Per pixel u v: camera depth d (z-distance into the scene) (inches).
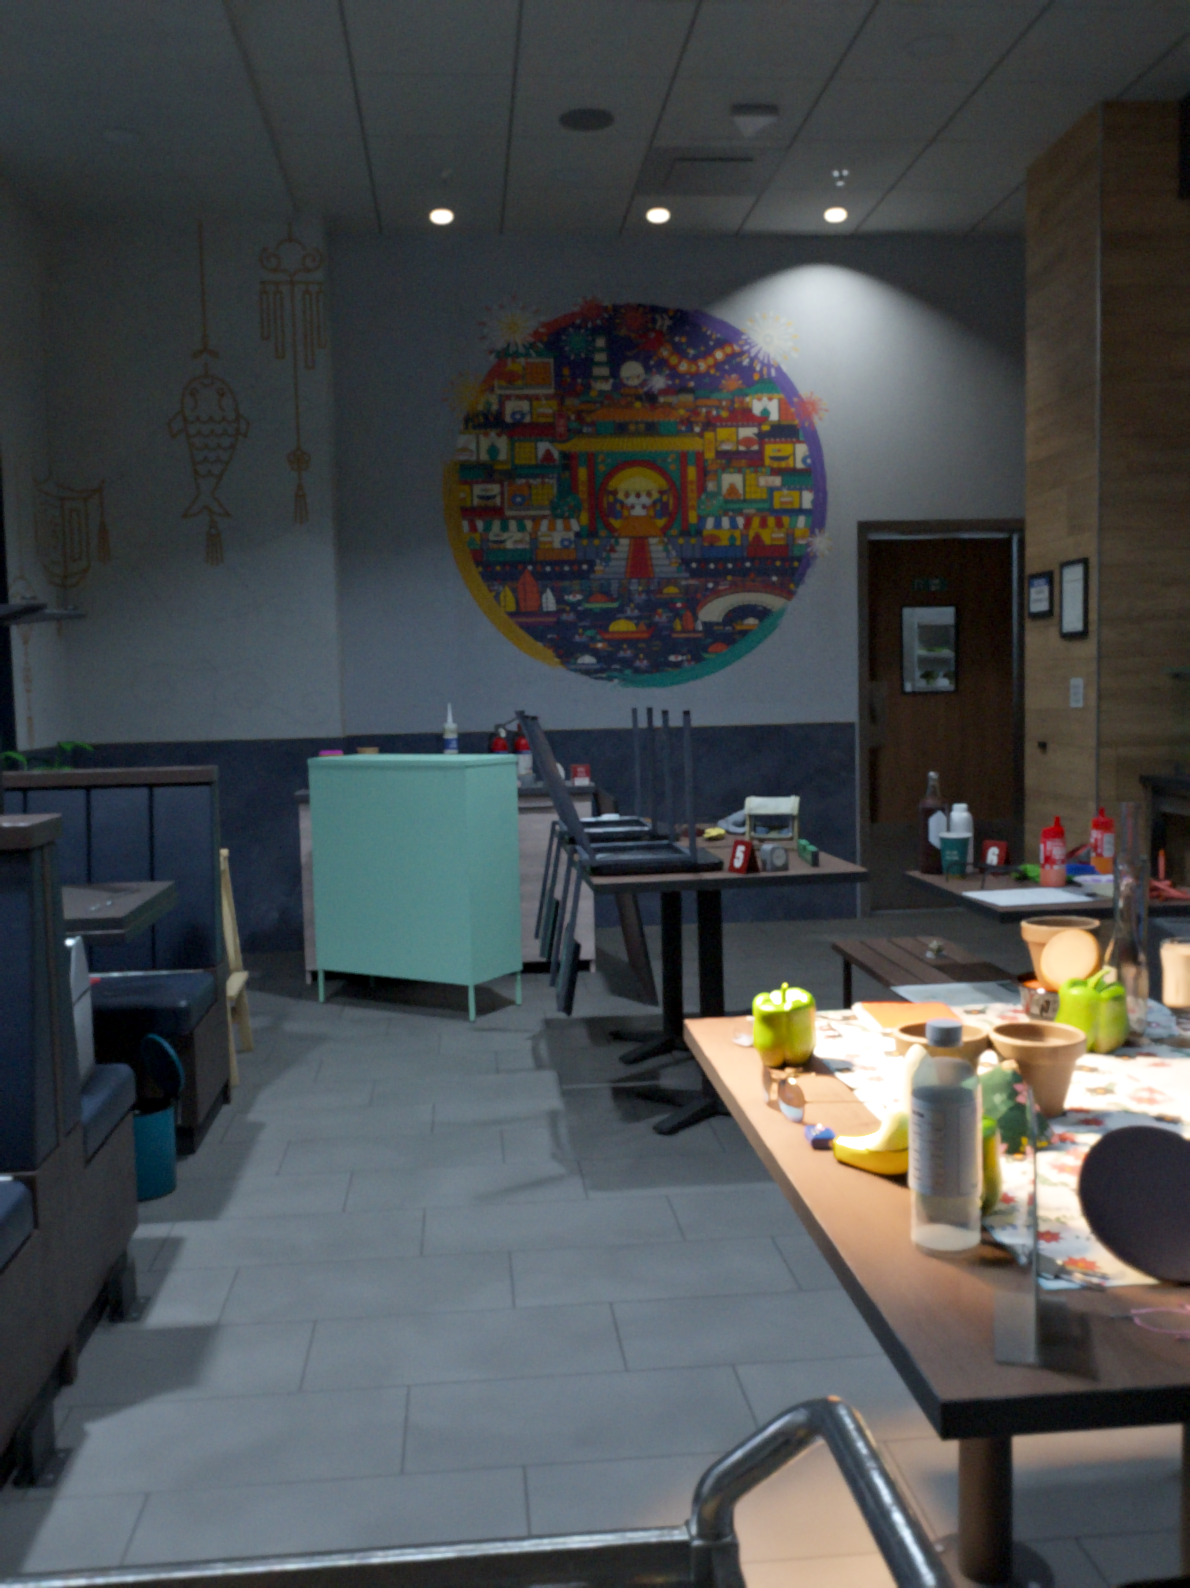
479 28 198.84
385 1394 103.56
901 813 311.63
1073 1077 73.89
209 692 277.69
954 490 301.22
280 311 273.13
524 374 291.55
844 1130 66.23
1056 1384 42.01
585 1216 137.47
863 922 300.94
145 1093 156.57
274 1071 193.01
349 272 286.96
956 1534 84.60
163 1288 123.03
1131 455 233.59
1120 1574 80.86
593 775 298.94
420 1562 27.32
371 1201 142.88
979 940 277.18
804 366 296.37
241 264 271.81
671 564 297.26
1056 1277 49.36
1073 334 241.11
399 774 221.75
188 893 171.33
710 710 300.46
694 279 293.01
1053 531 251.62
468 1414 100.42
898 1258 51.43
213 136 229.95
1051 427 251.12
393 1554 27.42
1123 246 230.71
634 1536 27.81
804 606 300.40
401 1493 90.73
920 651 408.63
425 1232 134.36
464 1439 97.08
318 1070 193.00
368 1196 144.31
